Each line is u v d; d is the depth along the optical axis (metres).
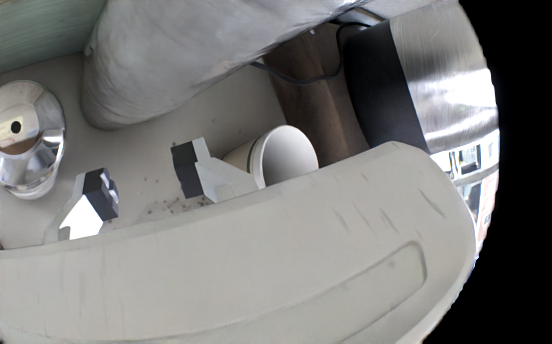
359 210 0.069
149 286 0.064
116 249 0.075
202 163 0.112
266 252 0.067
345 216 0.069
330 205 0.073
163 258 0.071
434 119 0.264
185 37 0.106
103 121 0.228
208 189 0.117
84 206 0.110
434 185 0.064
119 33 0.120
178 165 0.114
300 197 0.078
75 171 0.240
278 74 0.299
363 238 0.062
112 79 0.150
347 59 0.361
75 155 0.242
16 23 0.148
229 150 0.338
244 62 0.131
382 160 0.080
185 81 0.137
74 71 0.253
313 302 0.055
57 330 0.053
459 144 0.259
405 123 0.302
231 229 0.074
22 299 0.060
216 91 0.344
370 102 0.332
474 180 2.182
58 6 0.162
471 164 0.278
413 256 0.054
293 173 0.298
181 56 0.115
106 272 0.069
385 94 0.311
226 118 0.344
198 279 0.064
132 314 0.058
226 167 0.106
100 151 0.257
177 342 0.053
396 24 0.295
